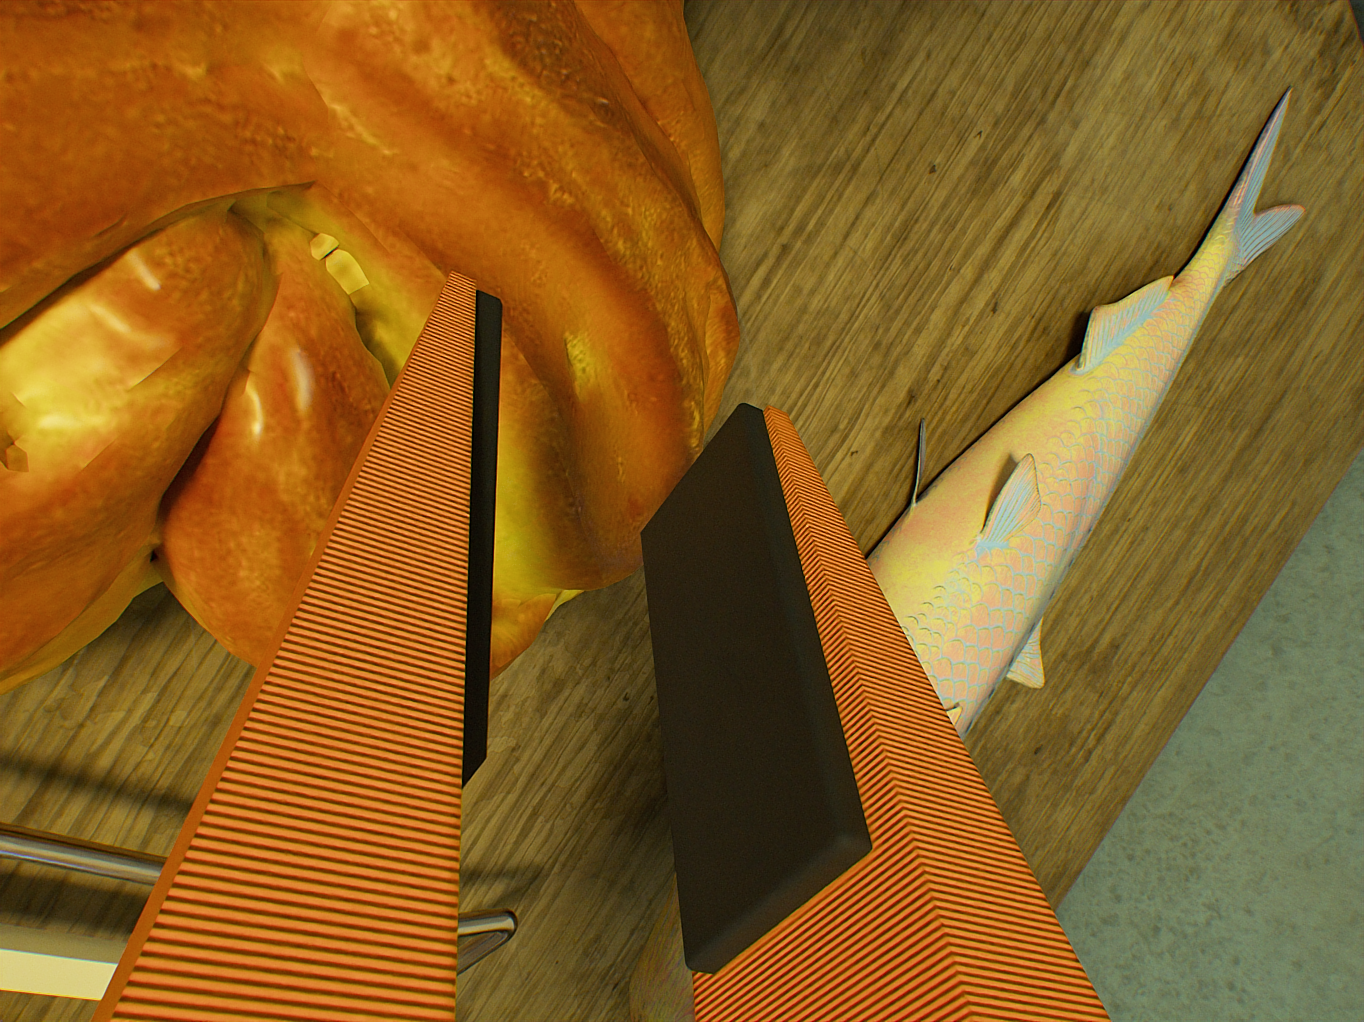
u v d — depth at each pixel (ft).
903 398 0.701
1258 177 0.812
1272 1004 1.039
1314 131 0.850
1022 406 0.737
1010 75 0.639
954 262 0.677
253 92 0.283
